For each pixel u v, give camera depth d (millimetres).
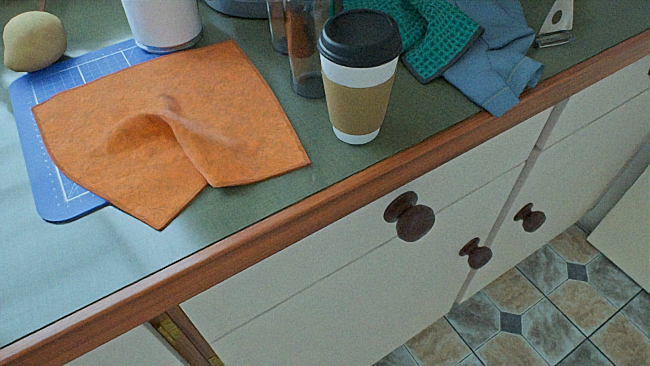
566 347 1126
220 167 346
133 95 421
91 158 364
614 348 1122
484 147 517
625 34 499
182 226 323
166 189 343
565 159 754
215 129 385
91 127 390
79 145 375
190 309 392
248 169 356
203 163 345
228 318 446
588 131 718
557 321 1173
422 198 516
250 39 497
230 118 397
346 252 499
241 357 537
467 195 601
